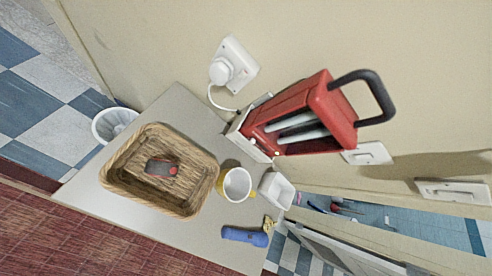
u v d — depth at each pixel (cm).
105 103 102.0
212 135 46.0
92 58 62.6
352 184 47.2
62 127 88.9
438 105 20.3
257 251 47.4
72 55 96.8
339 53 20.7
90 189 29.3
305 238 159.6
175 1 25.7
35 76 86.5
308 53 22.6
